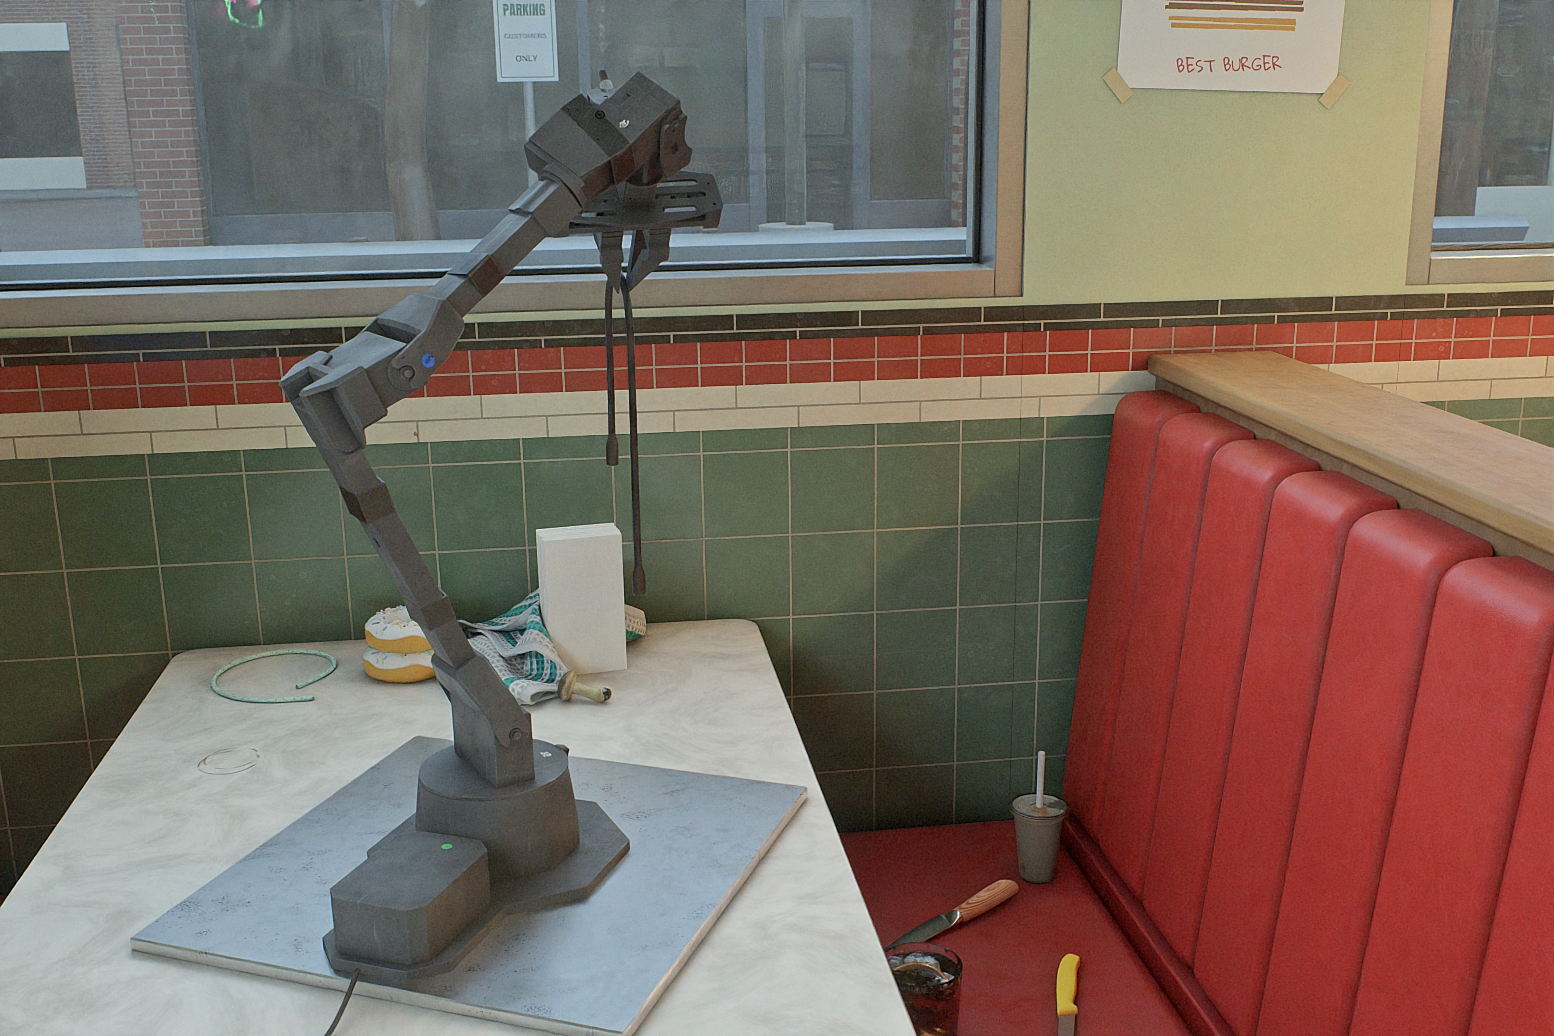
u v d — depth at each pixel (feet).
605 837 4.325
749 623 6.302
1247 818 4.948
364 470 3.774
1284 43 6.083
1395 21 6.128
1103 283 6.241
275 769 4.962
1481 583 3.819
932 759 6.675
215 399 5.873
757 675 5.727
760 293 6.079
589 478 6.151
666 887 4.104
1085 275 6.222
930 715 6.620
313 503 6.026
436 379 5.968
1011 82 6.001
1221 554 5.228
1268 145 6.187
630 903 4.024
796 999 3.649
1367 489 4.637
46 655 6.034
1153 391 6.238
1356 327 6.432
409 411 5.985
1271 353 6.308
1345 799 4.360
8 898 4.160
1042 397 6.323
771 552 6.334
